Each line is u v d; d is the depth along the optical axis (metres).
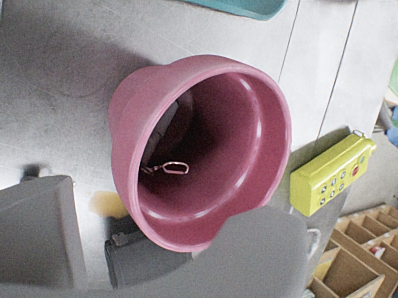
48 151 0.277
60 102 0.268
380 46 0.509
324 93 0.463
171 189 0.293
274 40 0.373
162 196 0.278
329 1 0.400
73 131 0.284
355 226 2.642
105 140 0.305
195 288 0.060
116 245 0.302
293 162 0.481
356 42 0.465
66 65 0.259
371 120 0.579
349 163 0.492
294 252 0.078
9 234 0.087
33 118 0.259
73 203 0.134
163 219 0.254
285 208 0.517
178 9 0.295
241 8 0.309
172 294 0.058
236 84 0.253
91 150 0.301
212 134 0.317
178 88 0.182
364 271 1.901
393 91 1.463
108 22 0.265
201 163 0.314
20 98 0.247
